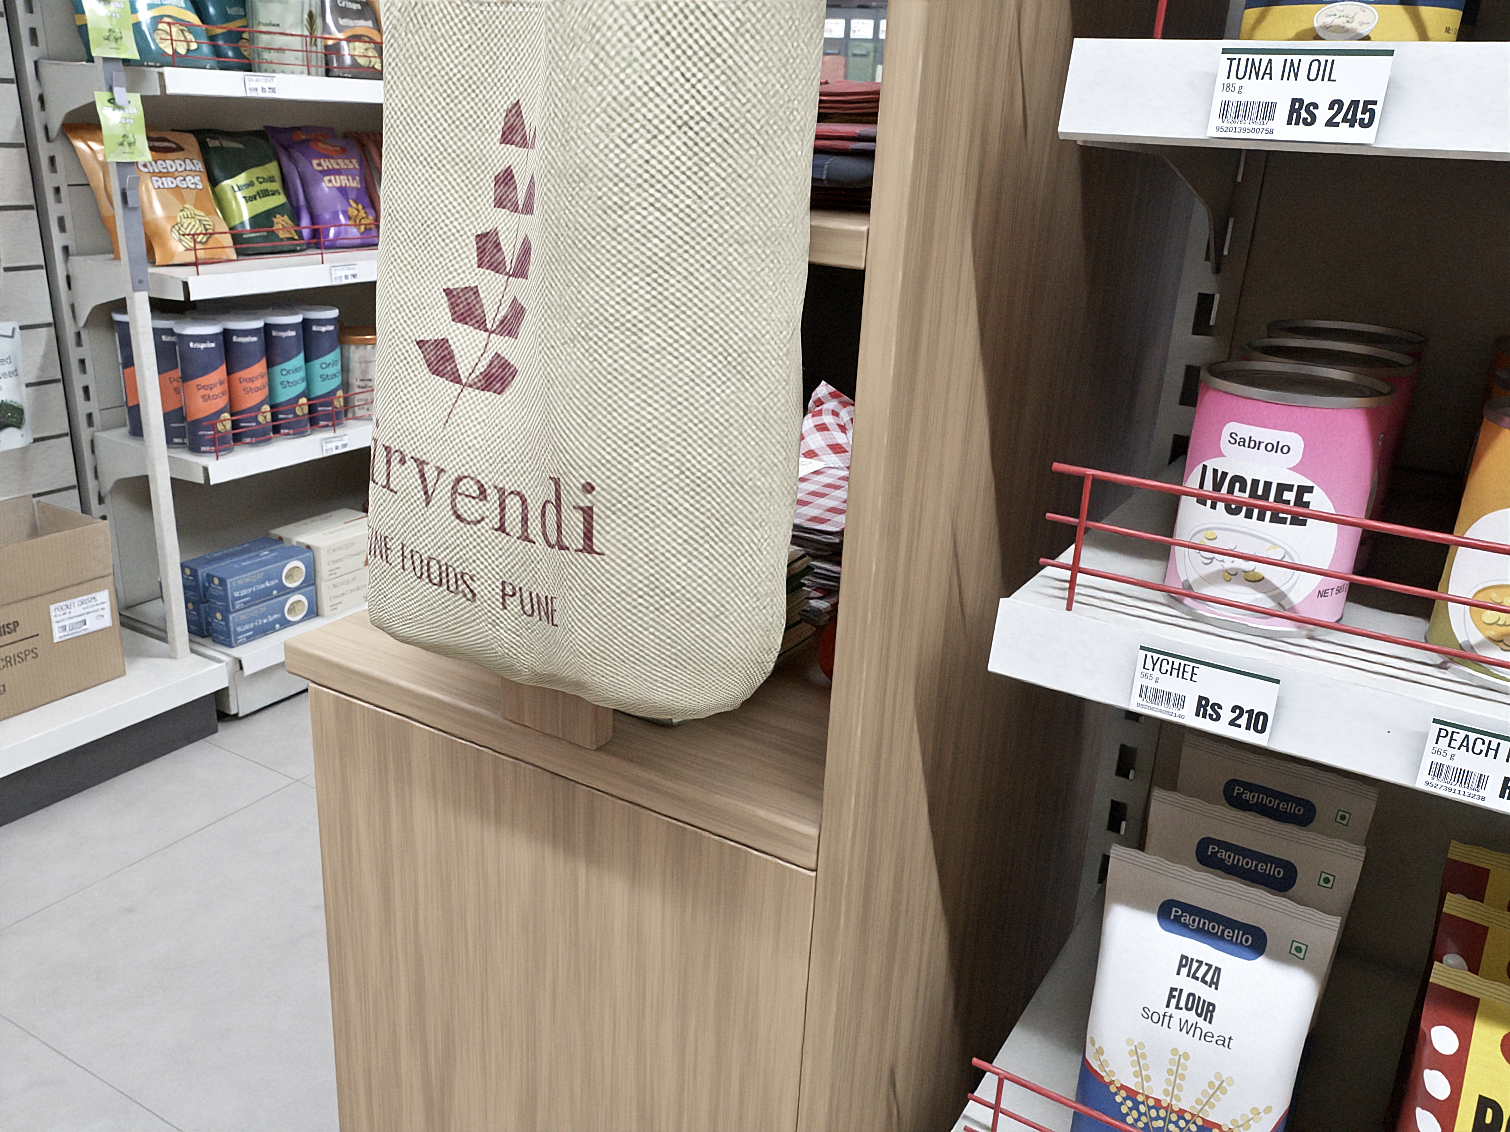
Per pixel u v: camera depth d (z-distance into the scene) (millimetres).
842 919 653
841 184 593
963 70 546
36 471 2312
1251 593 590
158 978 1714
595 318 551
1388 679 554
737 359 547
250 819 2084
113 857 1969
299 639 836
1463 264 792
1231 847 743
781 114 520
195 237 2245
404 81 608
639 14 517
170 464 2281
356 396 2553
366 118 2755
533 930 783
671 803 693
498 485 600
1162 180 866
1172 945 682
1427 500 827
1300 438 562
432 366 627
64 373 2333
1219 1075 667
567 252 544
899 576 614
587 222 540
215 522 2650
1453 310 801
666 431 560
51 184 2217
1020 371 701
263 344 2316
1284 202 833
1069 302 749
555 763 732
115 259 2261
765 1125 723
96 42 1935
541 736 732
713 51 513
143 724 2212
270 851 2001
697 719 756
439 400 624
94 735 2104
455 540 625
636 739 729
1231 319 869
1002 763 849
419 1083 891
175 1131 1473
